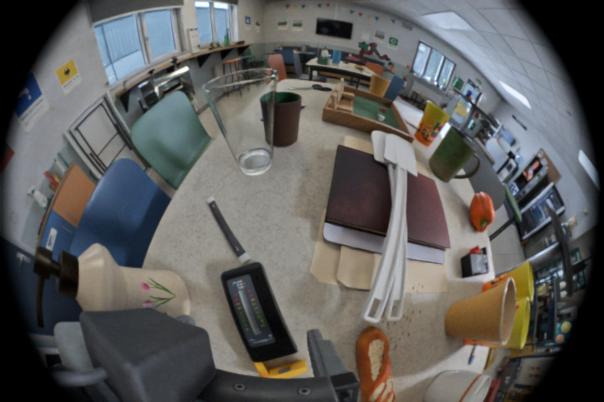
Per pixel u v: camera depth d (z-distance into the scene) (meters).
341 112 0.299
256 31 2.071
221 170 0.237
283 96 0.234
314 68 1.007
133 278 0.065
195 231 0.179
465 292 0.125
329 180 0.232
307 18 1.916
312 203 0.209
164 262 0.150
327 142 0.285
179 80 0.663
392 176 0.207
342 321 0.132
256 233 0.184
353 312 0.137
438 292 0.137
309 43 2.658
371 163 0.229
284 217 0.197
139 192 0.260
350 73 0.950
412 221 0.177
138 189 0.256
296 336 0.123
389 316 0.109
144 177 0.270
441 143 0.227
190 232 0.177
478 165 0.173
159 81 0.514
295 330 0.127
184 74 0.627
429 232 0.169
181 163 0.567
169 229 0.176
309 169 0.243
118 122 0.589
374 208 0.184
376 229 0.169
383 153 0.239
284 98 0.237
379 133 0.278
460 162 0.194
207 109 2.013
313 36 2.436
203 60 1.307
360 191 0.196
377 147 0.247
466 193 0.248
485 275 0.130
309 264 0.167
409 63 2.279
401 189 0.188
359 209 0.181
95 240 0.118
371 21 1.577
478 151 0.325
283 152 0.263
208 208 0.198
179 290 0.114
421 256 0.164
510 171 1.295
